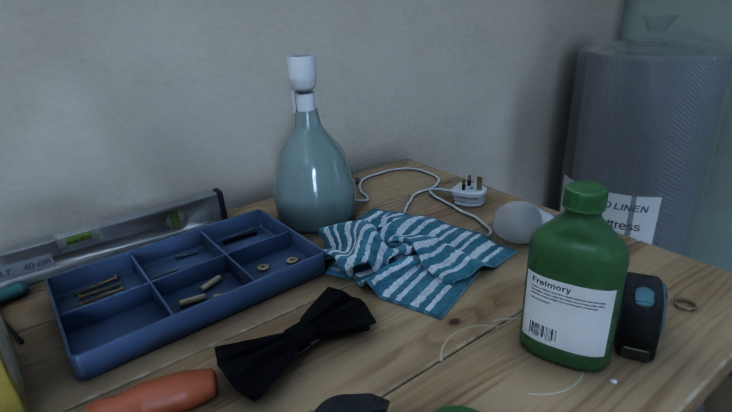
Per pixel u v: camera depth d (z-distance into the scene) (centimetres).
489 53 109.5
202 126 75.9
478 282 56.5
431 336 48.1
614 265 37.8
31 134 63.1
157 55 69.0
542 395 40.5
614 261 37.7
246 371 41.9
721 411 104.1
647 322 42.2
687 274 56.0
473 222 71.2
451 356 45.4
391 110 97.6
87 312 51.7
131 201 73.1
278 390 42.5
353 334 49.0
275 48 79.1
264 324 51.3
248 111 79.7
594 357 41.6
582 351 41.6
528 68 119.4
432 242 61.1
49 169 65.5
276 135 84.0
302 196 67.5
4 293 56.8
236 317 52.7
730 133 123.4
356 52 88.5
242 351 44.0
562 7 119.9
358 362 45.2
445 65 102.6
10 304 57.4
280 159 69.0
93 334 50.8
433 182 87.0
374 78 92.7
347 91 90.0
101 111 67.0
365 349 46.8
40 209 66.3
